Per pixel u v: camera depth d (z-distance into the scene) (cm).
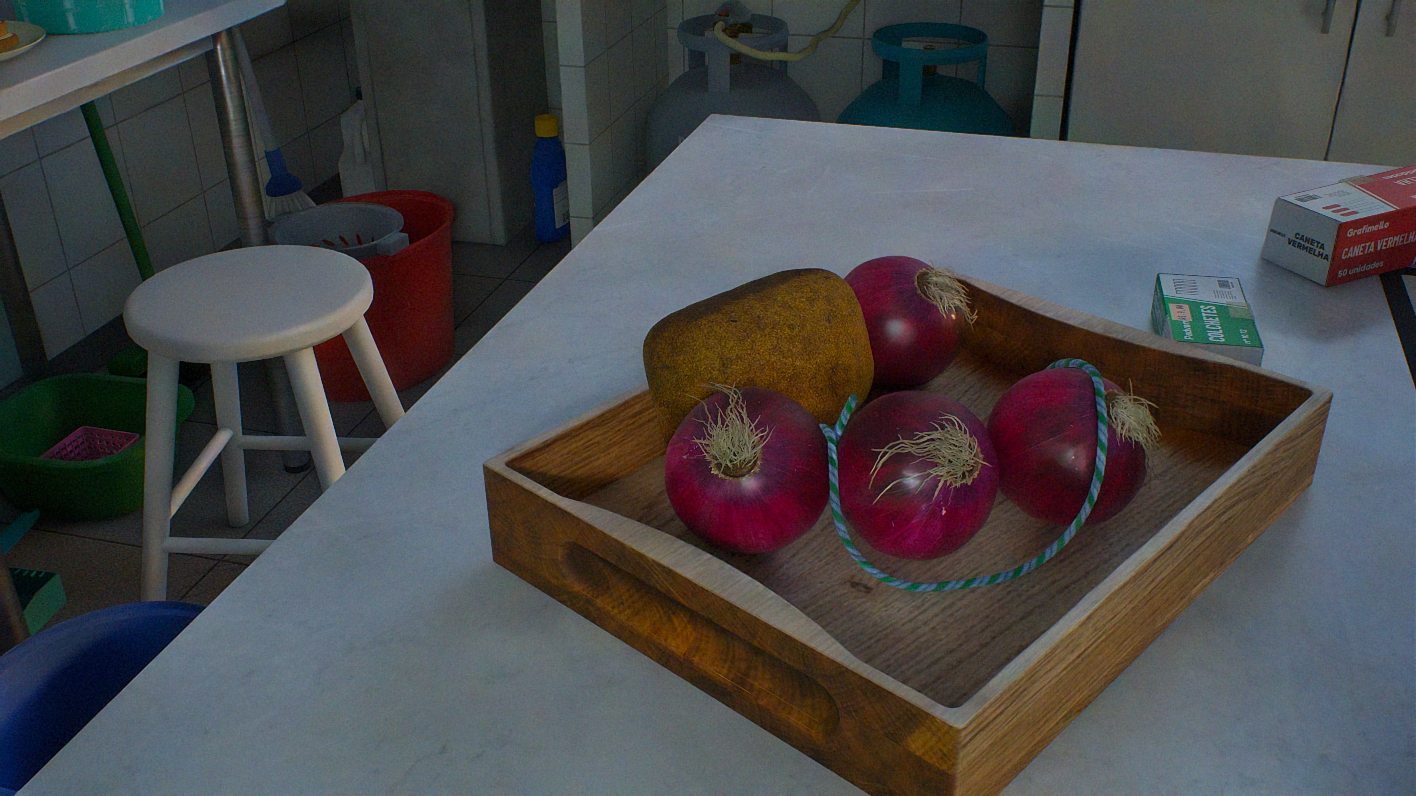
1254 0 215.9
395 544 68.6
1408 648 60.3
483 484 73.5
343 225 237.0
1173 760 54.5
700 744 55.7
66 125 231.0
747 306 68.7
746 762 54.7
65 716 140.3
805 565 64.4
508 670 60.0
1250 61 220.3
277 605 64.4
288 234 230.9
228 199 277.5
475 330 257.9
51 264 231.5
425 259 230.2
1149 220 105.9
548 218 292.4
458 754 55.4
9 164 219.8
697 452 61.9
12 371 226.9
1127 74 226.6
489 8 272.8
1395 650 60.2
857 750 52.4
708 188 113.8
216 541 168.2
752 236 104.3
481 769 54.6
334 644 61.7
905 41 286.0
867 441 61.5
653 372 69.1
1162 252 100.2
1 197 207.2
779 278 72.4
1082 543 65.6
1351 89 218.1
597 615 62.1
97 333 244.6
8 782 133.1
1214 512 61.2
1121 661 58.5
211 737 56.5
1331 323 89.3
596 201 267.9
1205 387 73.4
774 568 64.2
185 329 155.8
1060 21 225.4
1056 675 53.2
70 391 217.7
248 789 53.9
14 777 134.3
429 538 69.1
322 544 68.7
